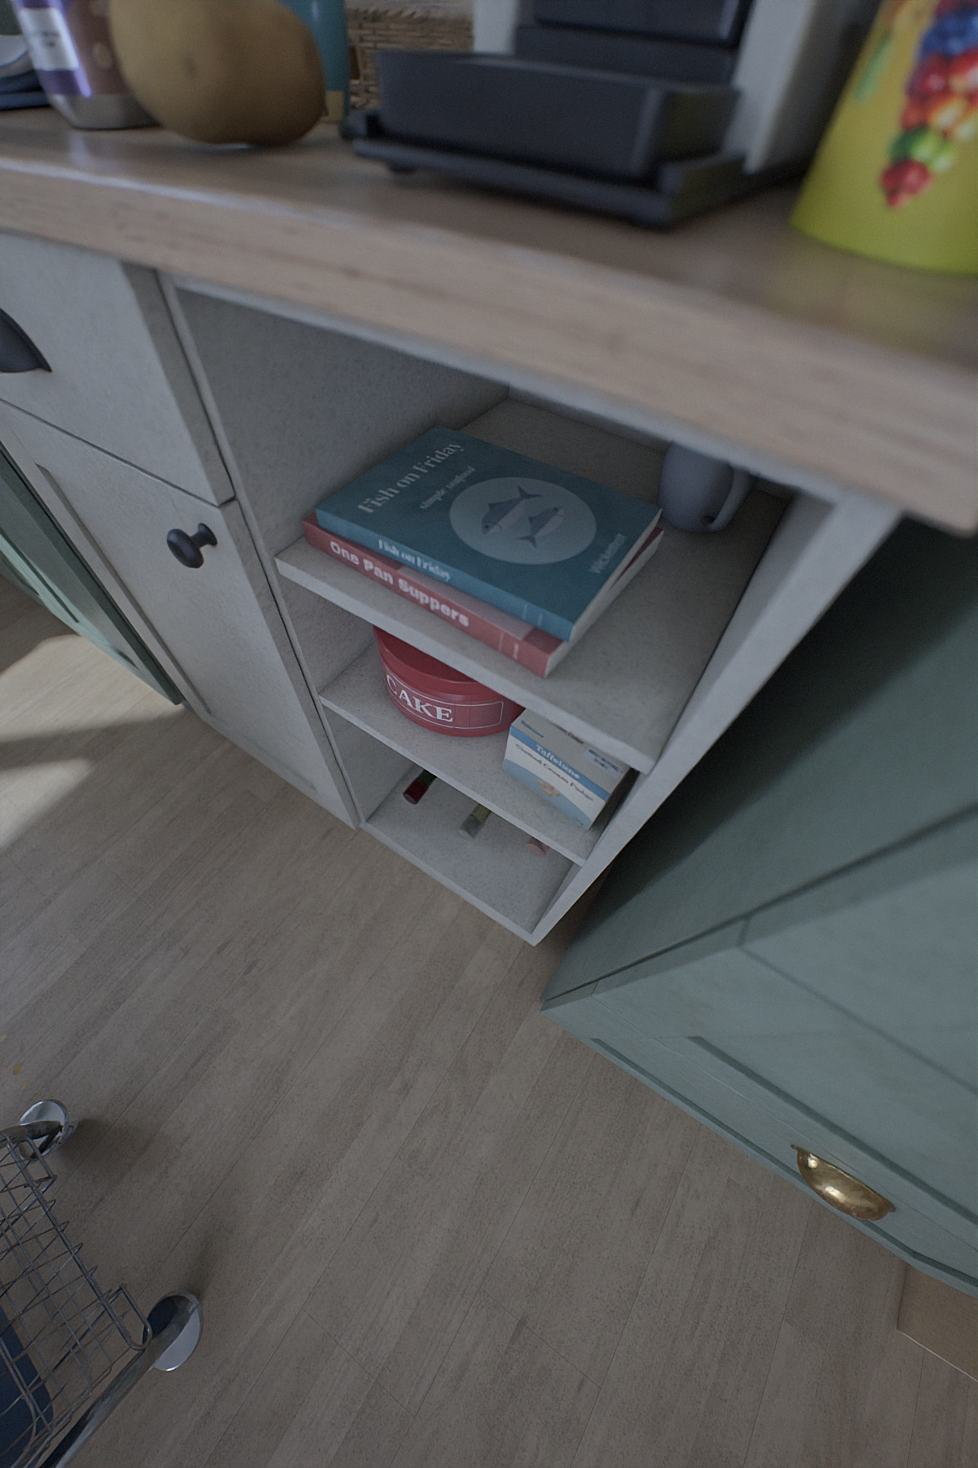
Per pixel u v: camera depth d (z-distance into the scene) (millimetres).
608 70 173
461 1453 550
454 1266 646
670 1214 684
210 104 189
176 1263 630
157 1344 502
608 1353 603
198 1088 742
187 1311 550
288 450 368
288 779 926
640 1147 727
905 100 132
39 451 480
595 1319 621
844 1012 218
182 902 892
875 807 177
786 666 452
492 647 363
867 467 123
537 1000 835
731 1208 689
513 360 156
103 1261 626
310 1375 580
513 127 146
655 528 414
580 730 342
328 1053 778
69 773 1018
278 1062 768
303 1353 591
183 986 818
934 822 142
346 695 571
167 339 270
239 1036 784
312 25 249
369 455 444
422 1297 627
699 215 174
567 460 511
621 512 394
